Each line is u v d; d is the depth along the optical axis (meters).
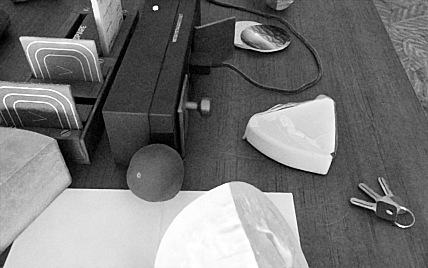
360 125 0.532
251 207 0.298
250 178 0.464
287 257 0.312
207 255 0.283
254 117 0.488
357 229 0.418
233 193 0.282
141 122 0.415
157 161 0.387
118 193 0.444
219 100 0.564
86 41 0.478
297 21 0.729
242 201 0.291
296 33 0.690
